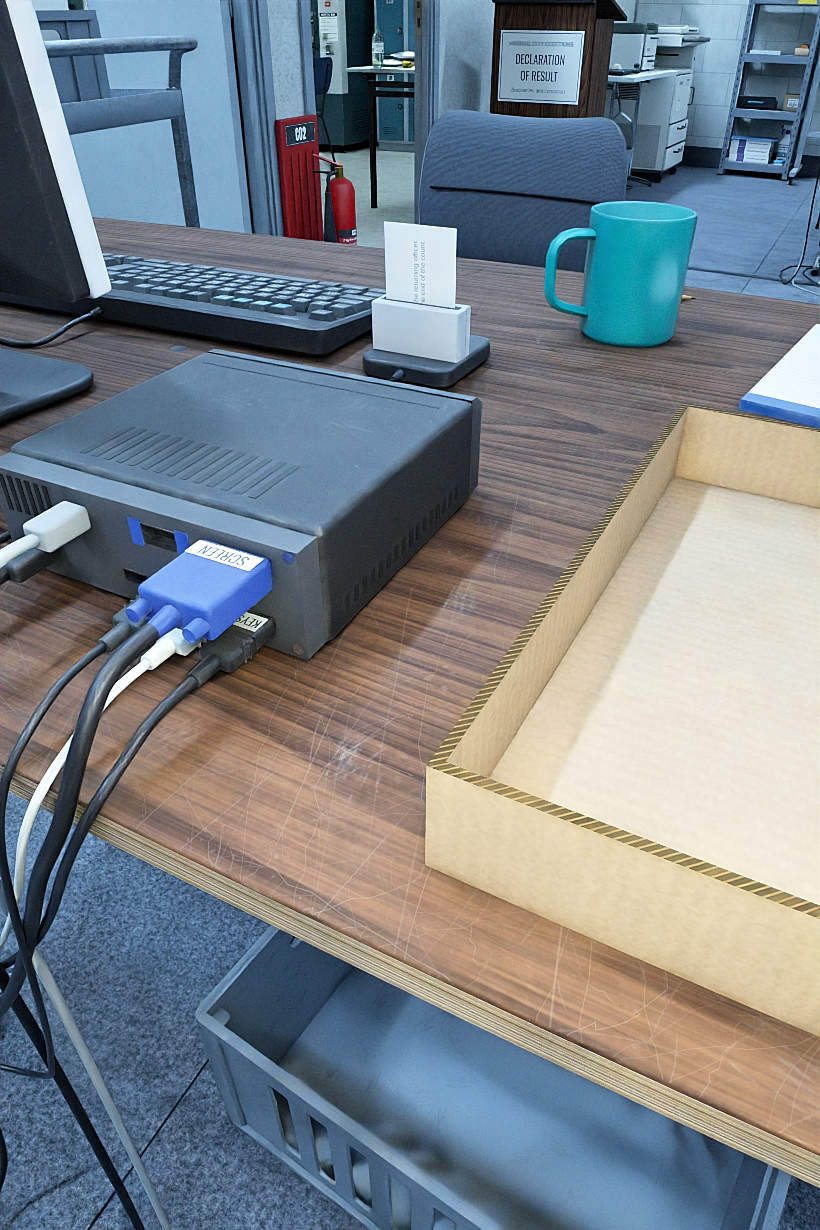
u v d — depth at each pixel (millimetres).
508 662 263
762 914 196
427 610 362
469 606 364
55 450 360
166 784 280
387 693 318
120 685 294
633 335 636
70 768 263
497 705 260
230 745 295
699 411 431
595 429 518
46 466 354
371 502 334
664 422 527
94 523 343
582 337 665
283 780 282
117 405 401
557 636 308
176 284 703
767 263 3994
